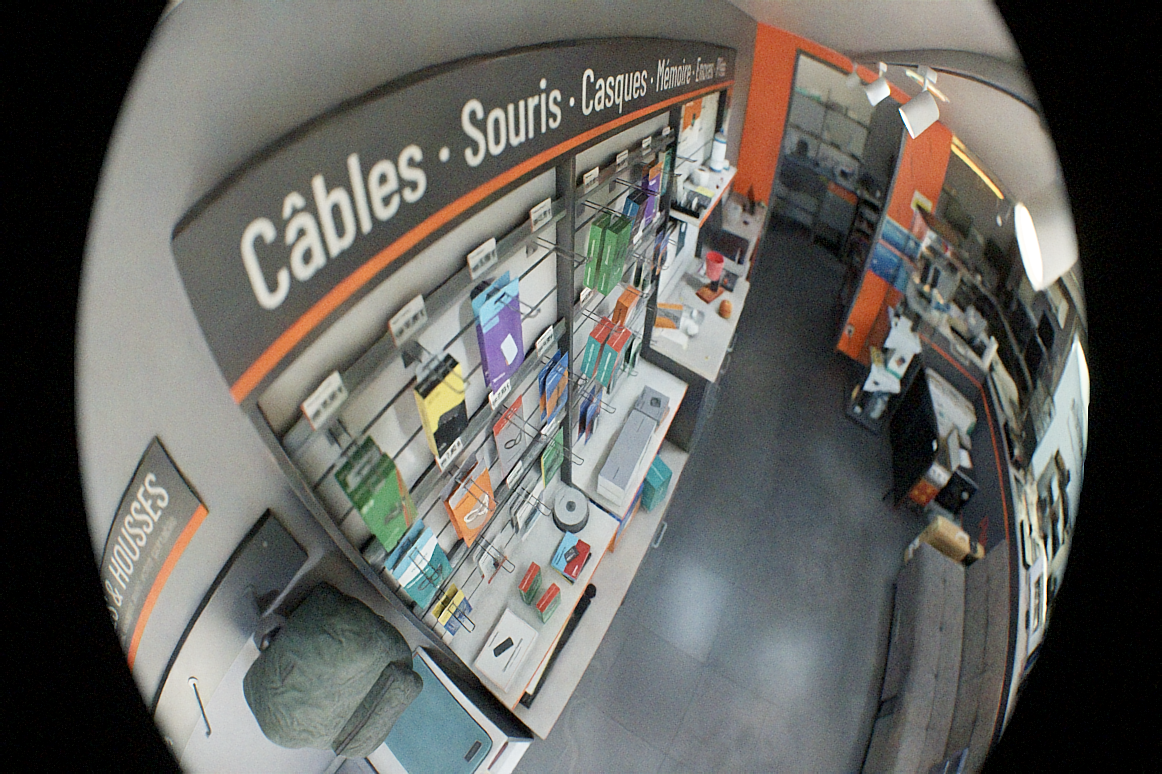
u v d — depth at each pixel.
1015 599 0.715
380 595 0.708
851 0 0.431
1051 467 1.071
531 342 0.905
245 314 0.255
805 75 3.789
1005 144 0.373
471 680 1.389
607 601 1.495
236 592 0.341
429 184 0.420
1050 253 0.078
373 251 0.382
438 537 0.806
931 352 2.241
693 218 1.352
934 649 1.088
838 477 2.326
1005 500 1.201
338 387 0.433
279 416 0.377
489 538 0.951
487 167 0.496
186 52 0.114
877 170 3.749
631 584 1.687
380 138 0.334
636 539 1.673
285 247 0.278
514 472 0.993
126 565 0.127
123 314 0.137
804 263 4.190
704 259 2.303
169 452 0.232
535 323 0.892
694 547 2.072
